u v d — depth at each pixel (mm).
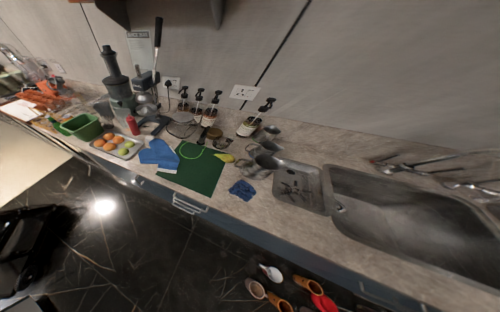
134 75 876
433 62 364
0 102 1326
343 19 370
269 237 587
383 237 598
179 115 703
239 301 885
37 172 1721
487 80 351
